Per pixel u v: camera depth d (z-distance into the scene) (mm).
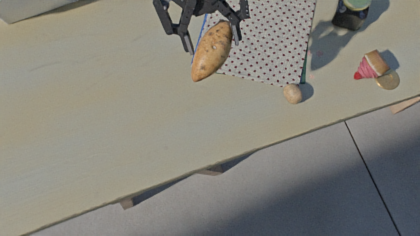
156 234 1405
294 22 903
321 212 1448
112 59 856
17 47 861
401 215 1454
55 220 721
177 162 766
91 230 1408
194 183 1478
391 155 1543
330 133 1573
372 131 1581
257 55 864
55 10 902
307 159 1526
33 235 1401
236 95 828
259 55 864
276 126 802
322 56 873
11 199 735
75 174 754
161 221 1422
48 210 728
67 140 780
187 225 1418
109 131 789
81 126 792
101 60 854
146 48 869
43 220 721
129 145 778
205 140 786
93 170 757
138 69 847
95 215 1428
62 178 751
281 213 1442
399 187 1494
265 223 1427
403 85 848
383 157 1539
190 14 508
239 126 800
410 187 1495
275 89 836
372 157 1537
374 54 803
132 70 846
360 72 827
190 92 828
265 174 1498
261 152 1533
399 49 884
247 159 1520
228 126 799
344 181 1496
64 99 815
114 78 837
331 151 1542
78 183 747
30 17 893
